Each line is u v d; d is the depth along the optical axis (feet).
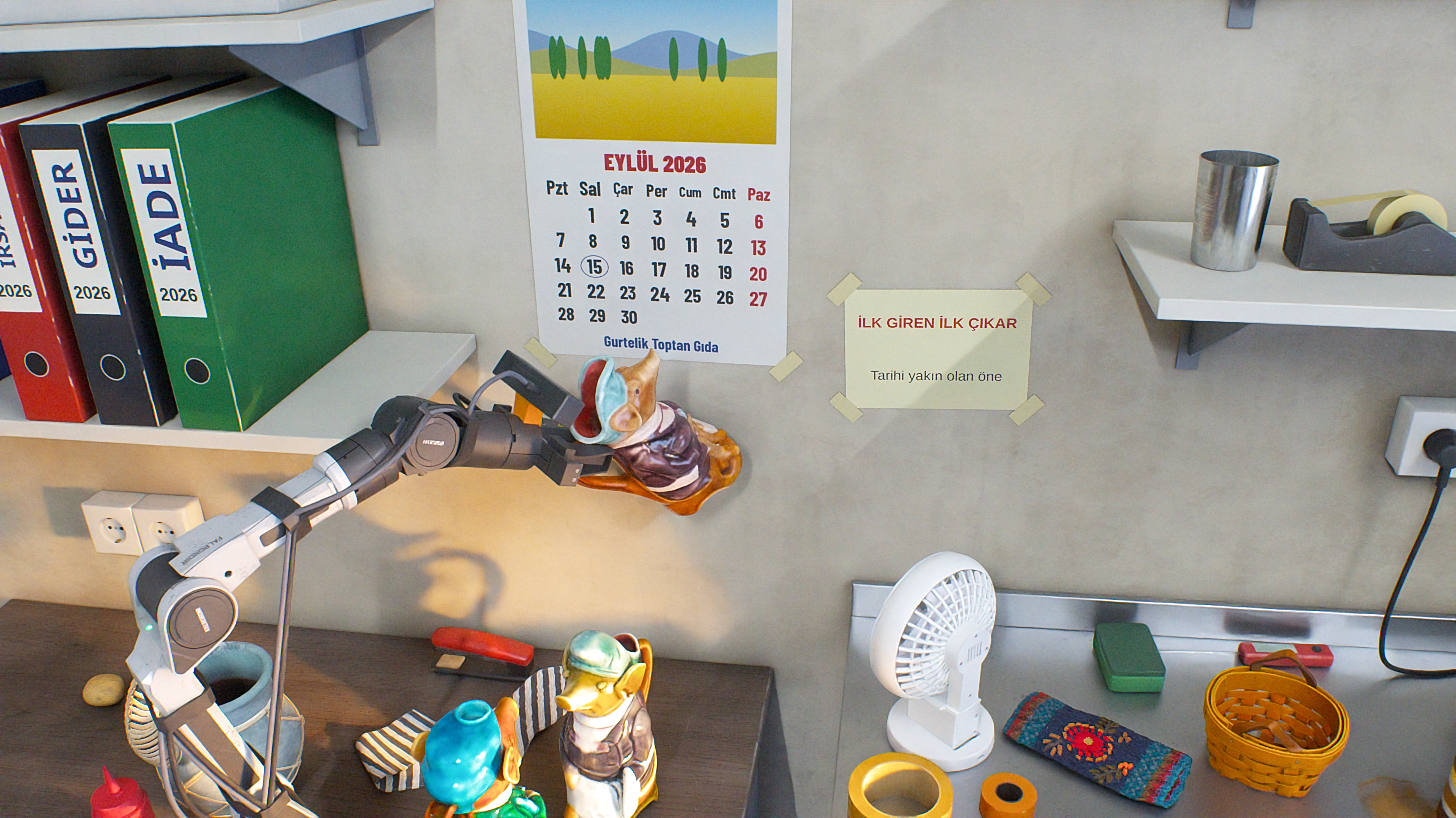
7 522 5.241
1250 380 4.023
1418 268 3.254
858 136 3.852
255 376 3.680
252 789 3.309
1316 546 4.274
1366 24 3.448
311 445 3.604
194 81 3.897
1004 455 4.302
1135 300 3.959
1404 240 3.225
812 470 4.455
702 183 4.005
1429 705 4.060
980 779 3.806
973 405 4.227
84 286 3.475
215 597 2.970
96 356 3.586
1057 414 4.195
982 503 4.408
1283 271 3.314
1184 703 4.126
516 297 4.314
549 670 4.884
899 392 4.249
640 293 4.228
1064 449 4.253
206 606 2.959
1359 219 3.715
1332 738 3.707
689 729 4.542
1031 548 4.464
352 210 4.254
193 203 3.301
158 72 4.120
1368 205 3.691
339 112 3.874
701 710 4.647
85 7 3.207
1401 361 3.906
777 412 4.365
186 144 3.249
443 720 3.425
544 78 3.920
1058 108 3.711
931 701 3.863
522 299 4.314
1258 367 3.997
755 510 4.576
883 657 3.701
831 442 4.388
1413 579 4.273
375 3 3.427
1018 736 3.946
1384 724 3.978
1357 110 3.565
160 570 3.020
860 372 4.236
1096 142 3.740
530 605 4.967
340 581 5.074
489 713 3.436
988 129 3.776
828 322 4.170
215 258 3.426
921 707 3.953
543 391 3.604
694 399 4.394
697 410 4.413
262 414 3.733
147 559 3.064
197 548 3.023
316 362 4.062
